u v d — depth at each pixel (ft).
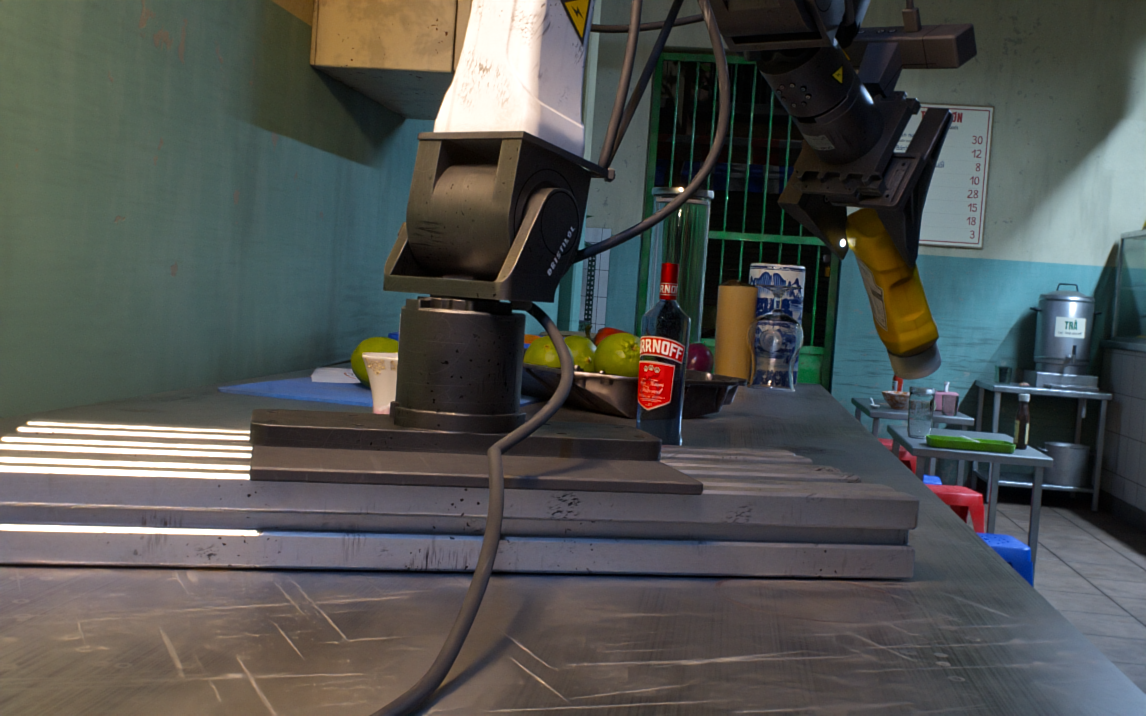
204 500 1.750
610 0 22.917
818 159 3.243
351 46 5.452
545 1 2.077
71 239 3.628
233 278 4.822
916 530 2.489
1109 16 21.885
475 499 1.837
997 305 22.276
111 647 1.383
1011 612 1.847
